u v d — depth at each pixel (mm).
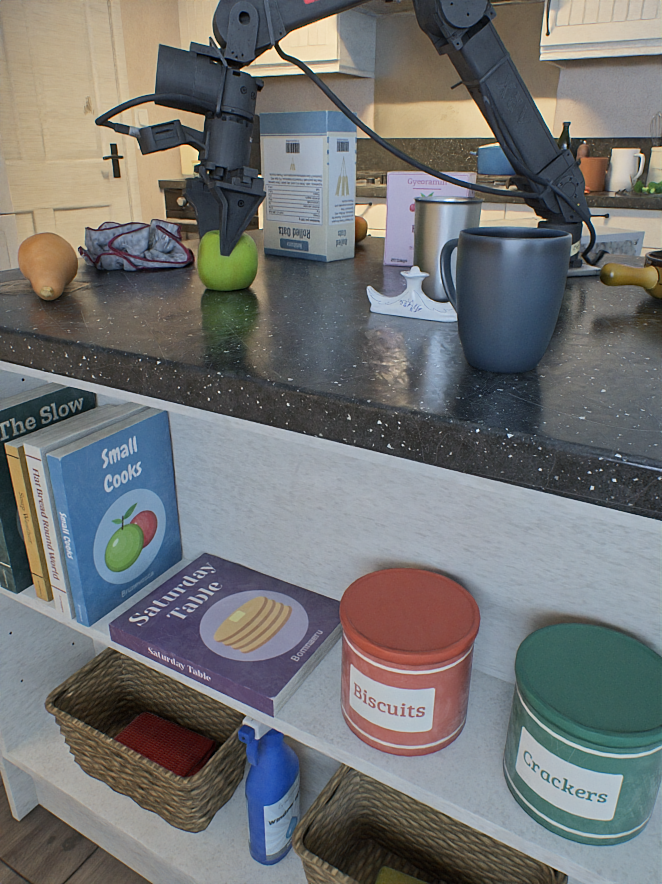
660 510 391
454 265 725
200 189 842
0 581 909
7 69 2668
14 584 893
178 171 3545
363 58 3182
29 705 1105
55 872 1083
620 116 2837
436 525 733
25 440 811
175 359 564
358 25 3087
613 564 644
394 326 669
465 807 612
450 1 760
